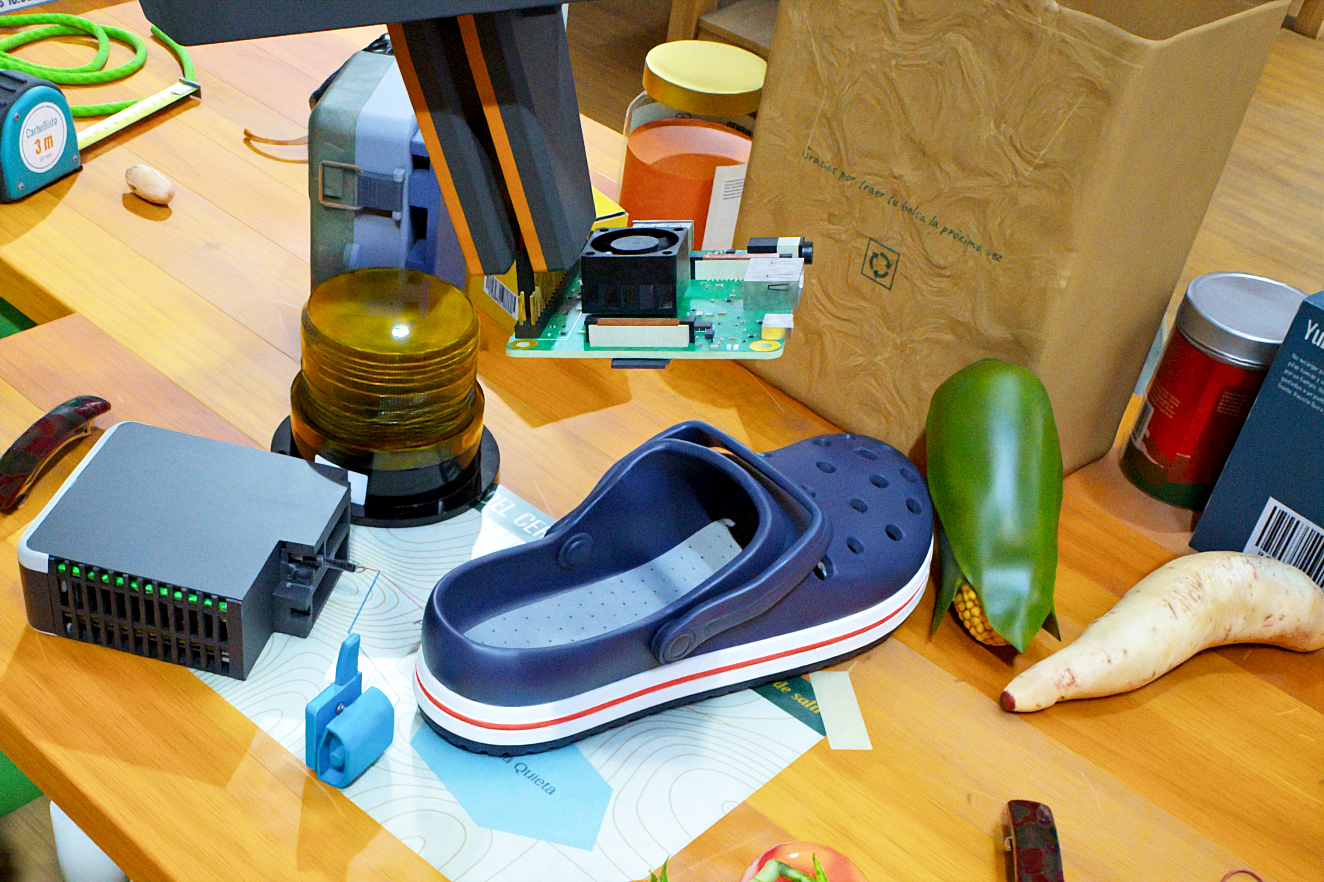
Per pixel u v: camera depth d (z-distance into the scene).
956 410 0.781
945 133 0.789
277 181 1.078
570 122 0.322
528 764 0.710
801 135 0.856
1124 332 0.844
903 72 0.793
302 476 0.766
